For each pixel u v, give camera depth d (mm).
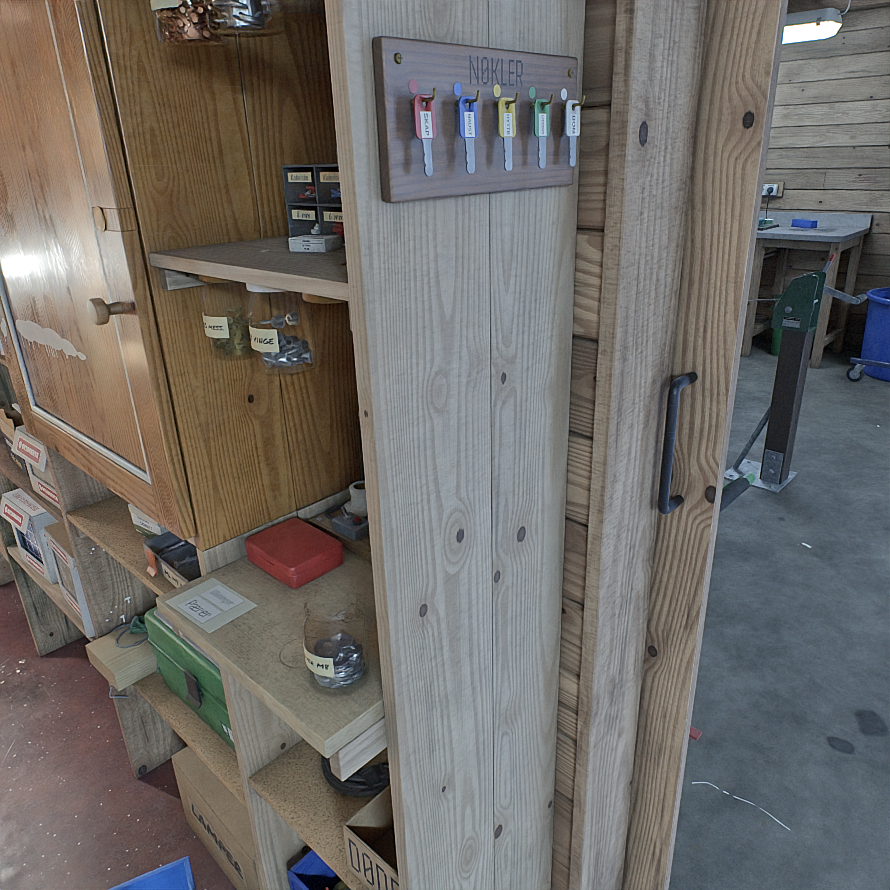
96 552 1566
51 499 1595
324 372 1096
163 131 832
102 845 1620
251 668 833
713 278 854
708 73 789
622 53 691
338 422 1142
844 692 1990
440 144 591
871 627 2249
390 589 707
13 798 1749
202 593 979
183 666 1368
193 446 962
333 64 533
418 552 725
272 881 1298
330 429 1133
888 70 4489
